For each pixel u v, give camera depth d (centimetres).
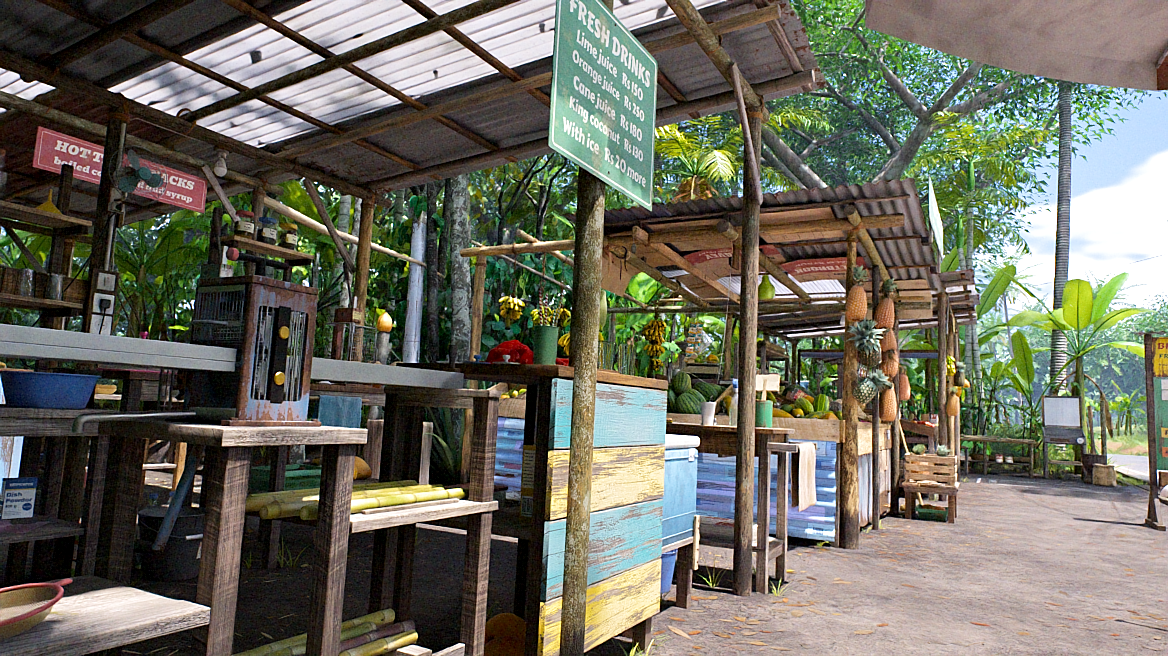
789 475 470.0
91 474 268.3
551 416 190.9
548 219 1968.4
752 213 341.0
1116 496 952.7
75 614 107.6
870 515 560.3
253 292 132.3
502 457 580.0
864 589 348.9
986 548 486.4
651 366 640.5
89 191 567.0
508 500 243.2
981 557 451.3
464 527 202.4
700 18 278.0
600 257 203.7
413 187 894.4
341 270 787.3
